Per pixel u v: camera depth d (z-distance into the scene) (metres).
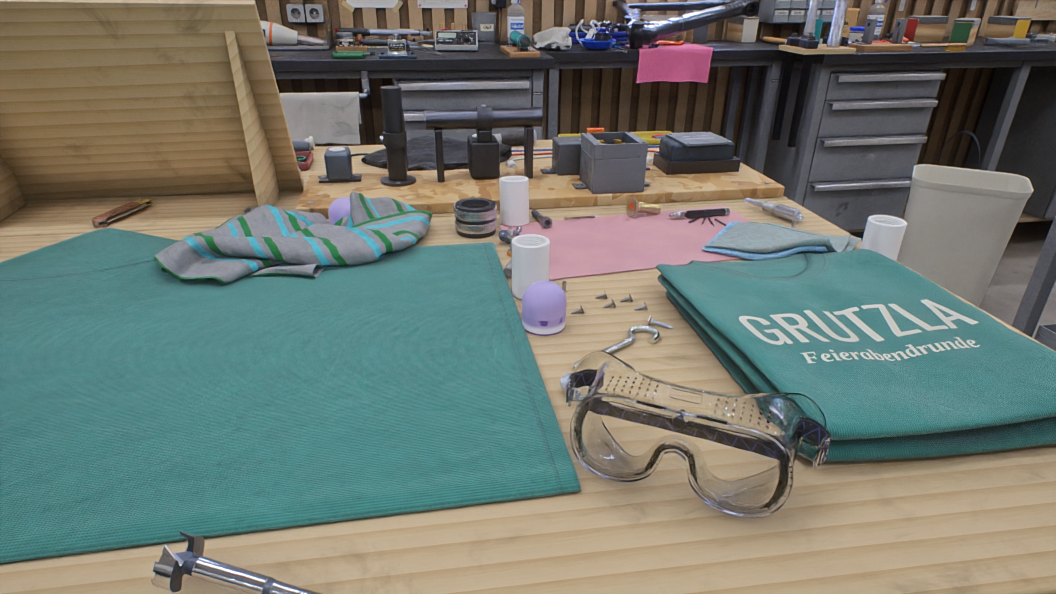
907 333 0.618
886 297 0.682
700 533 0.439
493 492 0.465
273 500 0.455
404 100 2.381
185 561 0.382
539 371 0.603
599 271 0.818
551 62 2.367
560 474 0.479
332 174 1.079
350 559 0.417
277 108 0.975
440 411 0.550
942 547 0.431
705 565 0.415
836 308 0.666
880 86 2.679
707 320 0.649
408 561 0.416
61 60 0.869
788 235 0.914
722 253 0.867
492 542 0.430
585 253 0.871
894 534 0.440
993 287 2.868
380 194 1.039
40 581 0.401
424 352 0.635
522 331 0.671
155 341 0.649
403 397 0.567
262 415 0.543
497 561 0.416
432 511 0.454
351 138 2.313
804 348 0.587
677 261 0.849
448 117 1.056
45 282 0.768
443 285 0.771
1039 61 2.759
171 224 0.959
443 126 1.063
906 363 0.580
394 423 0.535
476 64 2.326
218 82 0.927
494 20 2.782
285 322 0.686
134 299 0.731
